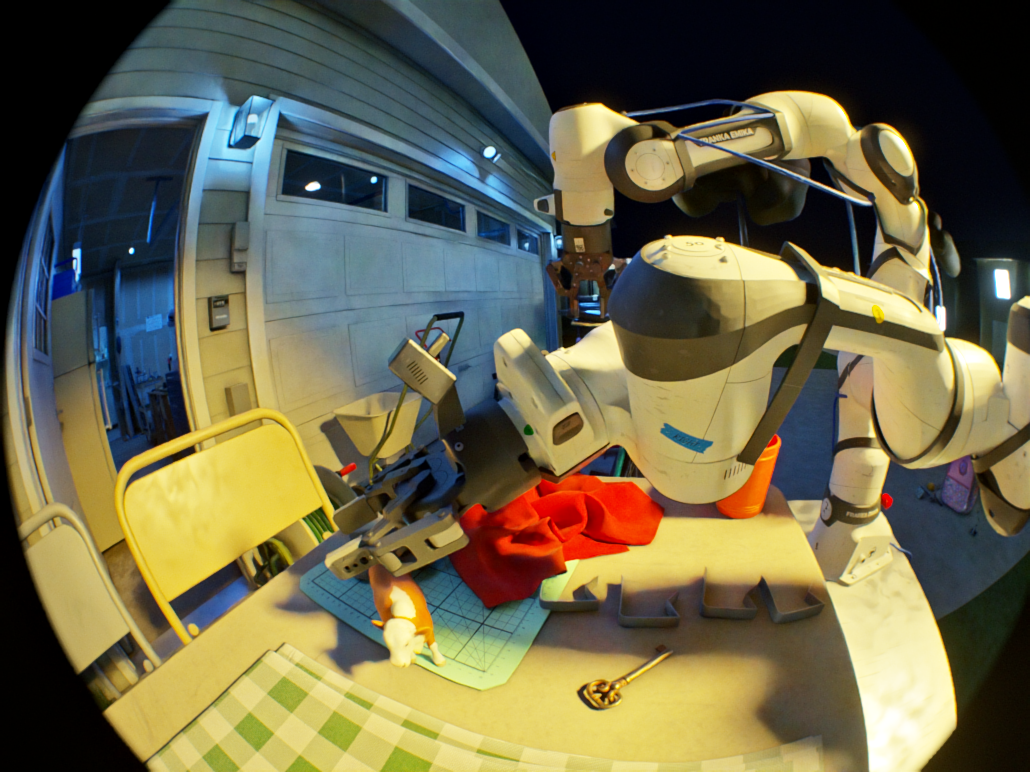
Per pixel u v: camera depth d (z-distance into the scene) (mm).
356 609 295
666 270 163
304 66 1017
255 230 1117
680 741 149
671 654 235
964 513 777
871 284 149
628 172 357
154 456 325
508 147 3785
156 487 316
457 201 3073
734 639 232
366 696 194
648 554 377
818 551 445
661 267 166
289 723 139
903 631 218
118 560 805
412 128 2075
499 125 3354
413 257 2544
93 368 831
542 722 186
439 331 2960
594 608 303
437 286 2893
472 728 179
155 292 3798
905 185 211
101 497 829
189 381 911
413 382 231
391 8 1127
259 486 511
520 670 239
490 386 3944
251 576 1109
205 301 956
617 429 272
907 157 182
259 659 194
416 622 212
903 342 131
